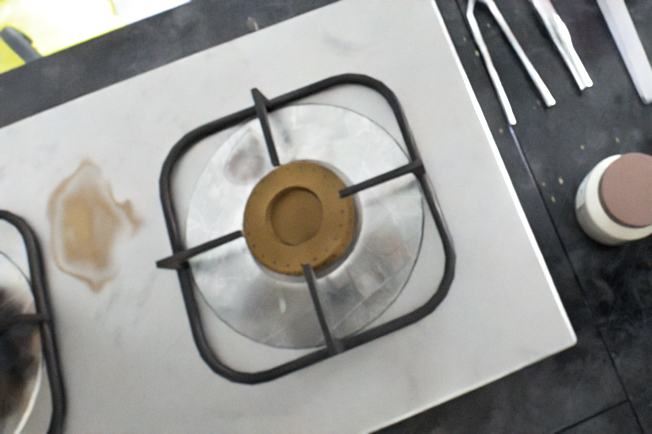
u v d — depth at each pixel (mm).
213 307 453
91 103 511
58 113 508
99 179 488
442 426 514
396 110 500
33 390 430
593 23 645
